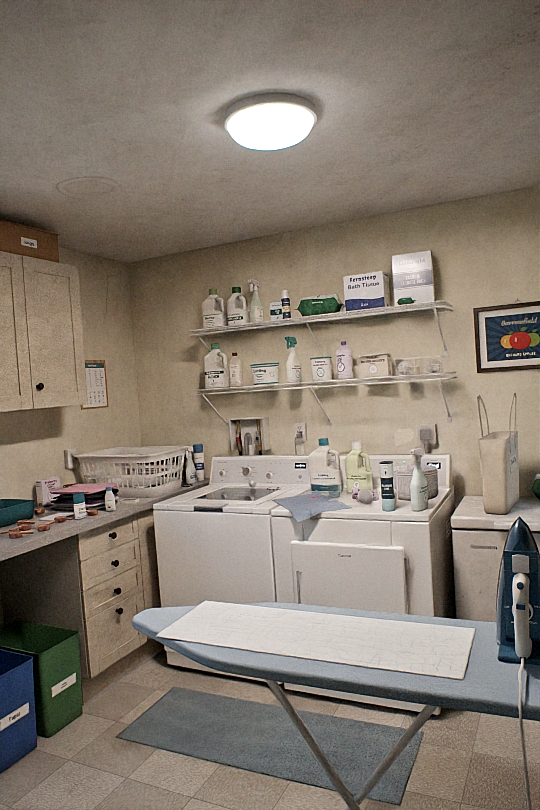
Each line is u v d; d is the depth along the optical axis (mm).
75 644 2696
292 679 1245
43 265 2967
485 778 2097
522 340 3000
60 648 2612
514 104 2004
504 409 3067
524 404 3022
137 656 3181
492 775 2110
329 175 2613
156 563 3272
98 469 3720
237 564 2889
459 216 3106
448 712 2543
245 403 3740
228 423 3798
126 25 1429
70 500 3021
